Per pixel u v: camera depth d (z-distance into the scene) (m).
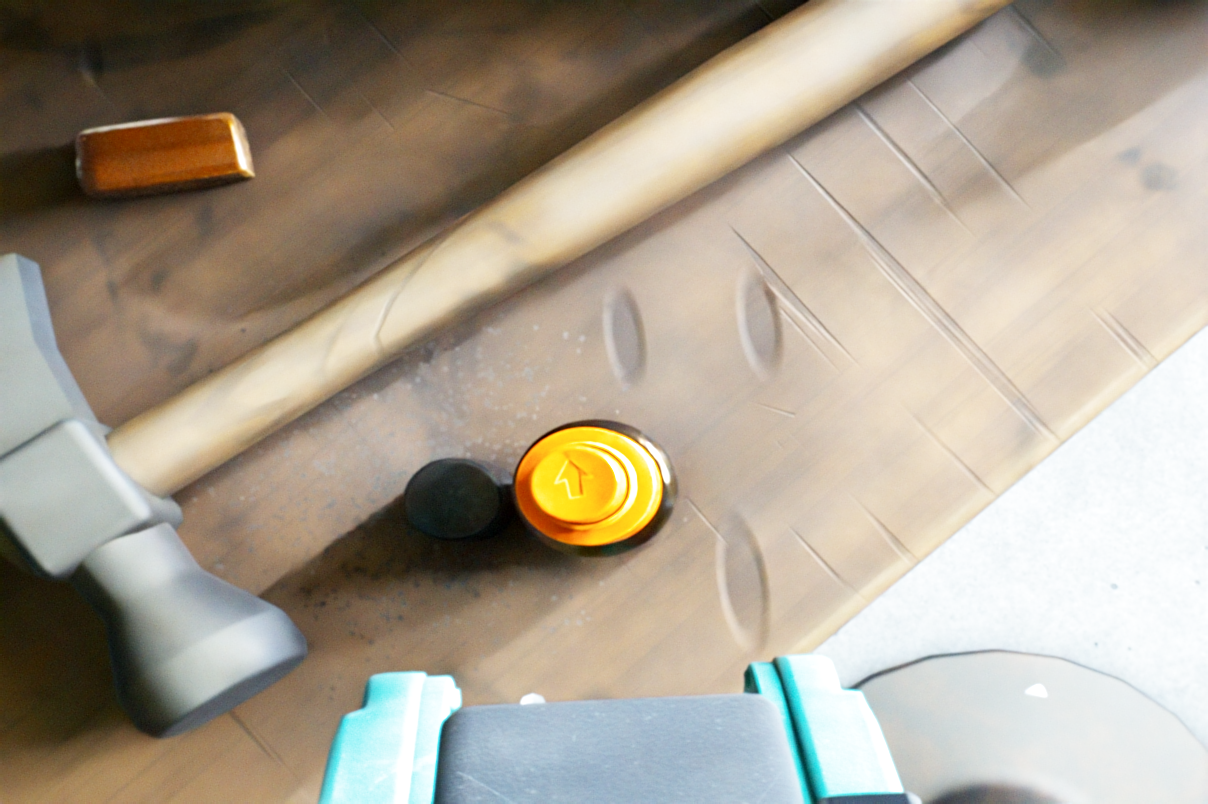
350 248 0.435
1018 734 0.995
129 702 0.391
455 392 0.429
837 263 0.431
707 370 0.428
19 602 0.426
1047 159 0.432
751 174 0.434
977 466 0.424
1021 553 1.032
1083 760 0.992
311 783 0.419
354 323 0.407
